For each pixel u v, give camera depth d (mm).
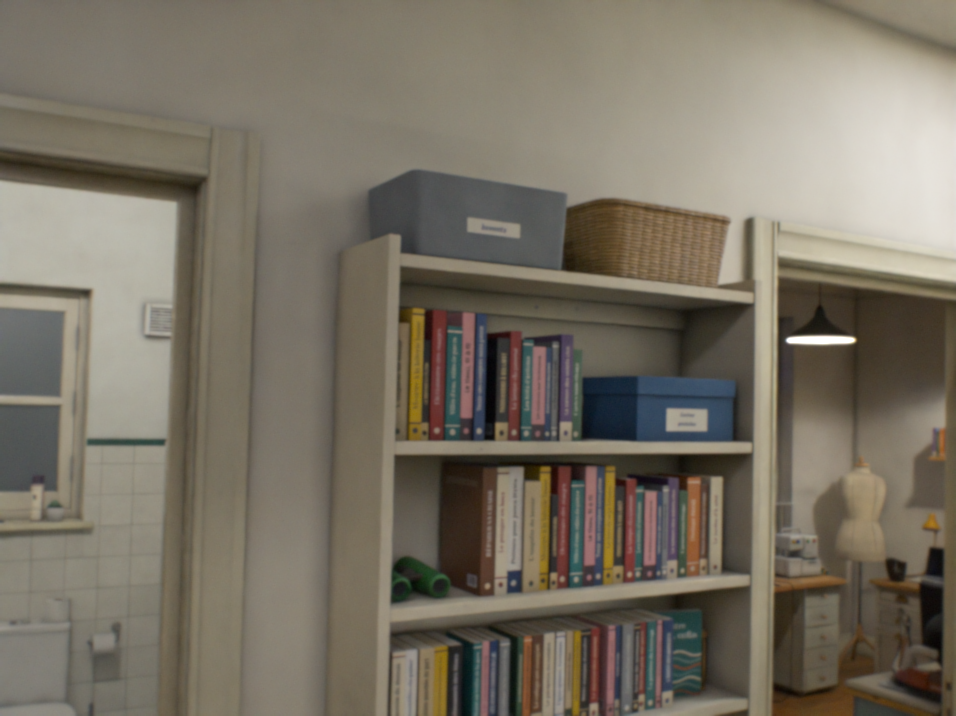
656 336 2183
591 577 1826
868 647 7210
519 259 1738
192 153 1654
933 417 6849
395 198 1693
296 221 1759
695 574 1967
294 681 1729
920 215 2690
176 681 1671
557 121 2062
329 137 1796
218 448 1661
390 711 1612
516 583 1749
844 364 7407
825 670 6249
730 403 2007
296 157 1762
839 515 7328
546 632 1789
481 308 1929
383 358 1591
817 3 2499
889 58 2643
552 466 1820
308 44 1780
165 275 4841
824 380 7285
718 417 1988
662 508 1924
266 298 1726
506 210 1721
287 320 1744
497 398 1740
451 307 1894
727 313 2090
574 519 1812
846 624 7335
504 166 1990
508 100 2001
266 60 1738
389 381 1587
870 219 2578
